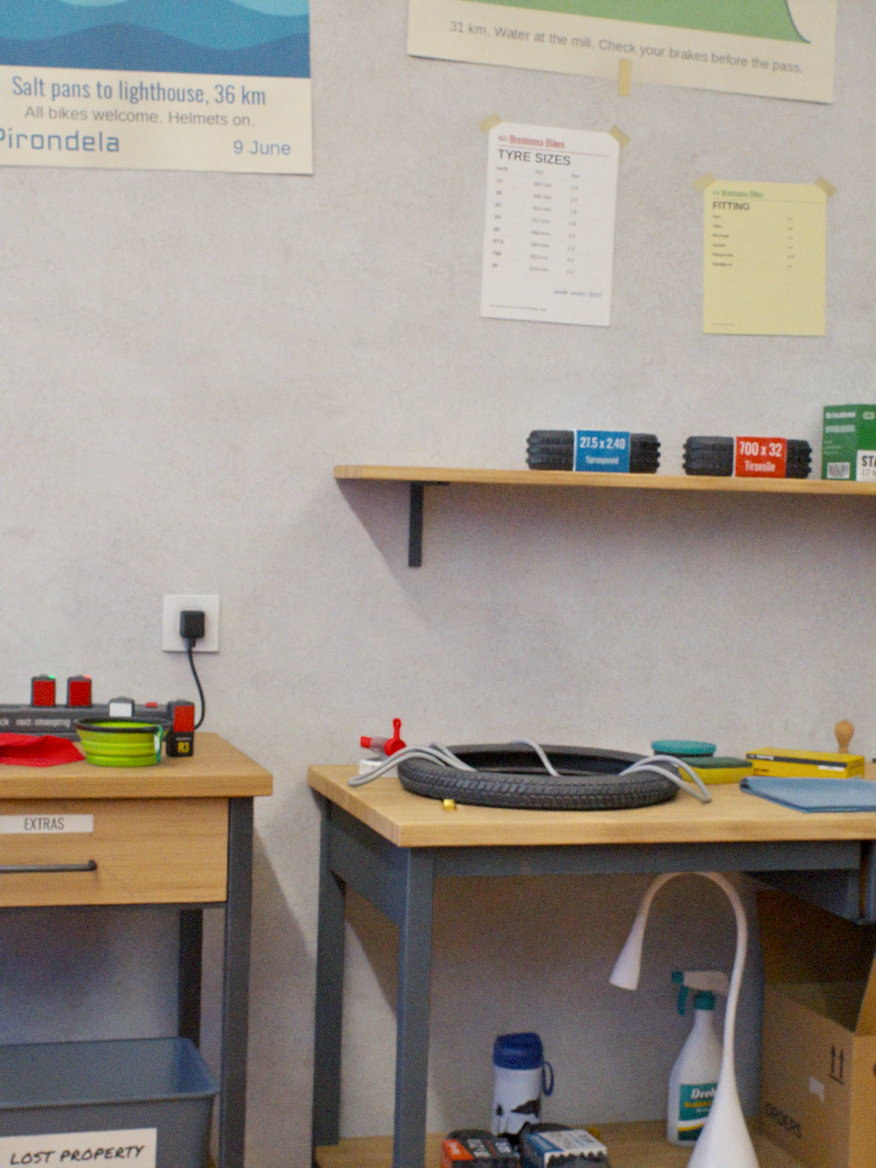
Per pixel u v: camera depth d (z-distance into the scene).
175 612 3.014
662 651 3.234
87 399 2.973
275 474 3.053
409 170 3.085
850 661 3.322
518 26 3.118
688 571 3.239
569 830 2.608
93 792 2.543
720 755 3.269
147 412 2.998
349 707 3.102
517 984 3.196
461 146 3.105
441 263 3.106
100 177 2.963
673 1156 3.066
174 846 2.600
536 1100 3.026
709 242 3.218
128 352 2.986
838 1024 2.945
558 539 3.178
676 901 3.261
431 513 3.121
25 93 2.927
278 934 3.089
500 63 3.113
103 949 3.020
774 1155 3.085
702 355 3.227
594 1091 3.240
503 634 3.162
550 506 3.172
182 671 3.031
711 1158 2.889
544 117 3.138
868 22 3.275
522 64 3.123
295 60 3.028
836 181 3.274
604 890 3.227
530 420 3.156
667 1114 3.276
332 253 3.060
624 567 3.209
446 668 3.140
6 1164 2.611
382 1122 3.148
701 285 3.221
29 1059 2.871
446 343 3.114
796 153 3.253
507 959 3.190
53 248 2.950
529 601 3.170
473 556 3.142
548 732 3.189
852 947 3.231
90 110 2.953
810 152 3.259
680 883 3.262
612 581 3.205
